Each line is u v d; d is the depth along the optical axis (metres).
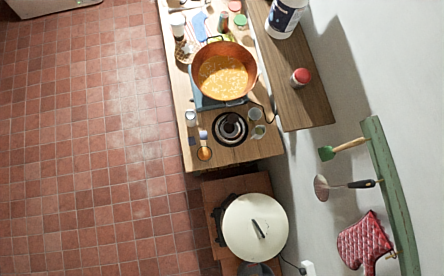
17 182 2.141
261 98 1.494
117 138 2.282
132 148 2.258
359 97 0.725
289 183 1.439
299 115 0.874
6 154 2.212
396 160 0.612
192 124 1.362
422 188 0.533
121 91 2.417
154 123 2.330
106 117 2.338
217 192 1.736
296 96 0.895
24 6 2.435
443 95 0.447
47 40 2.578
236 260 1.869
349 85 0.763
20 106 2.353
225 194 1.733
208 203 1.714
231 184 1.754
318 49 0.901
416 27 0.480
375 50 0.622
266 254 1.274
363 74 0.688
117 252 2.002
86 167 2.198
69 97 2.389
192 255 2.010
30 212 2.068
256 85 1.519
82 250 1.995
